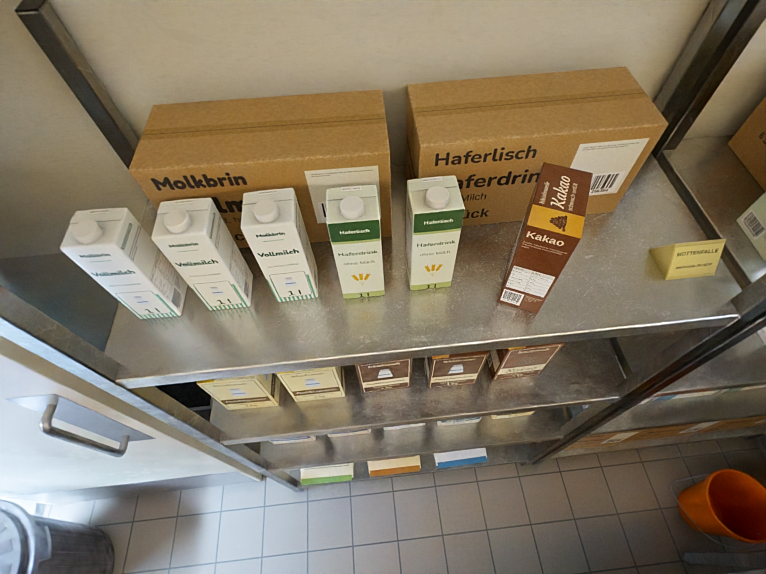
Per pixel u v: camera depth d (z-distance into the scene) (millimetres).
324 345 675
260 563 1780
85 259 562
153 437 1159
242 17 641
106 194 905
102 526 1867
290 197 578
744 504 1735
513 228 798
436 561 1770
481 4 661
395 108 801
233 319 705
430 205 562
